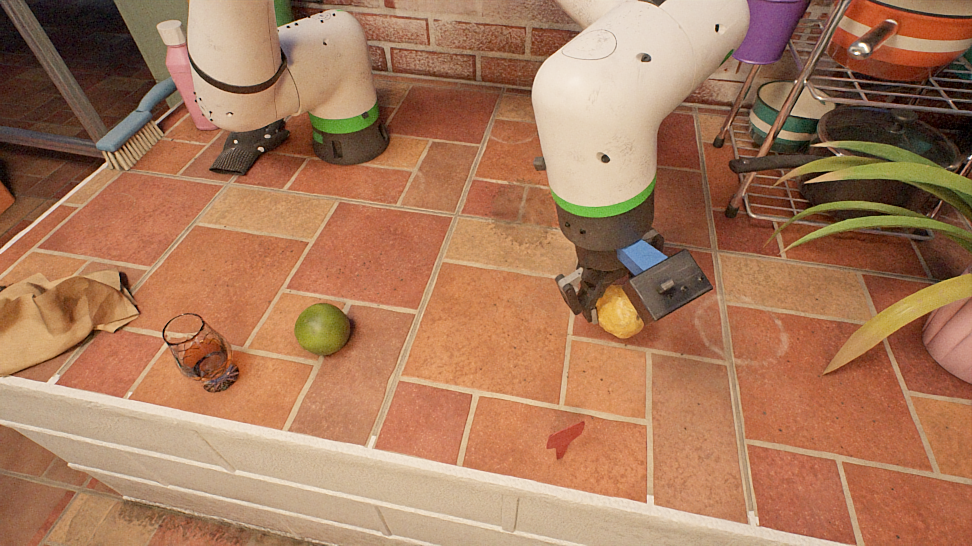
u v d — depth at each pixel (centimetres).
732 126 110.4
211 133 107.1
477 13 110.8
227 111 76.6
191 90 100.9
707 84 112.0
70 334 68.3
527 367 68.9
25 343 67.6
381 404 65.1
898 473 59.5
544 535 74.1
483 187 95.4
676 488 58.1
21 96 238.2
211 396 65.6
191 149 103.1
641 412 64.5
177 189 94.3
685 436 62.4
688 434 62.6
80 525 112.0
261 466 76.5
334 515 90.1
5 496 116.1
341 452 61.0
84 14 304.3
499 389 66.6
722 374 68.4
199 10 62.0
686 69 41.3
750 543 56.5
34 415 80.3
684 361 69.7
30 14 141.4
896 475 59.3
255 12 62.4
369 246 84.5
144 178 96.5
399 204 92.0
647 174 44.7
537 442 61.7
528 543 79.0
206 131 107.6
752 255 84.0
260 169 98.7
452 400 65.5
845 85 106.9
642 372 68.5
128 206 91.0
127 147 98.4
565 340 71.9
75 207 90.7
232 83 71.0
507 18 110.1
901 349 71.3
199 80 72.5
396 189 94.8
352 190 94.5
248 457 74.4
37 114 227.5
